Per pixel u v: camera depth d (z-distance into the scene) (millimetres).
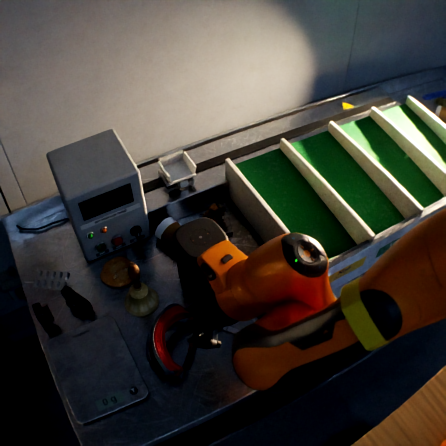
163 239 1133
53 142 1171
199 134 1417
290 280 584
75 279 1102
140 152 1352
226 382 935
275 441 1571
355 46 1455
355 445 804
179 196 1172
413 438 799
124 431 864
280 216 1114
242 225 1205
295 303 612
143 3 1008
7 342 1682
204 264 703
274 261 591
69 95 1095
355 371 1741
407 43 1568
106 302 1061
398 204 1129
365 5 1332
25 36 918
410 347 1793
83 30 985
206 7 1098
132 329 1017
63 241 1178
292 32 1290
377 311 437
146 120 1277
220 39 1194
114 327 1000
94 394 897
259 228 1141
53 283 1094
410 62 1662
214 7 1108
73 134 1186
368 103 1431
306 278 577
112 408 879
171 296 1072
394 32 1490
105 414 870
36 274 1111
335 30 1360
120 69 1116
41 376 1735
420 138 1300
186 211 1211
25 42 929
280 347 525
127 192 1023
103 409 876
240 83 1345
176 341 998
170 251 1155
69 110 1127
